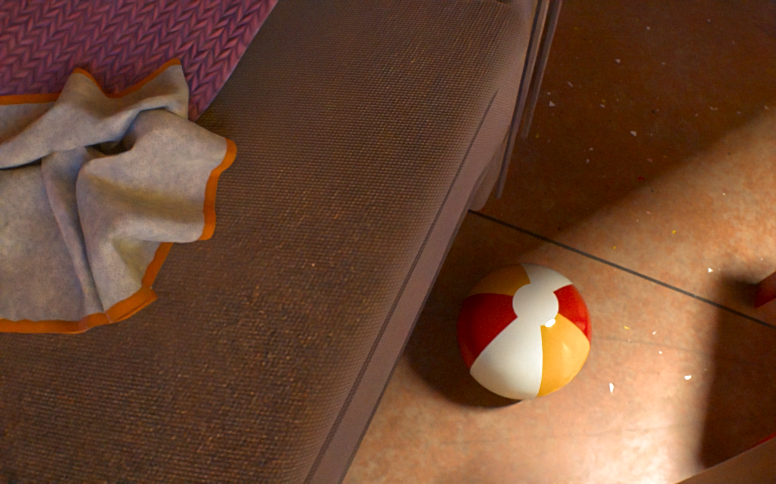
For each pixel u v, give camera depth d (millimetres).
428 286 472
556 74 1058
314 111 429
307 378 337
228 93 439
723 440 750
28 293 353
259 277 367
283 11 481
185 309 357
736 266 874
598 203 928
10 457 312
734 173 957
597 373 799
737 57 1090
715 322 831
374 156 410
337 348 346
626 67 1069
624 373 799
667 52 1090
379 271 370
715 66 1076
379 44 461
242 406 330
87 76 400
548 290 686
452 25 472
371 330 358
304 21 475
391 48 459
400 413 777
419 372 803
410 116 427
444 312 844
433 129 421
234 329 351
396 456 750
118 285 335
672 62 1078
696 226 908
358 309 358
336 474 382
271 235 381
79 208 354
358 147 414
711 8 1158
